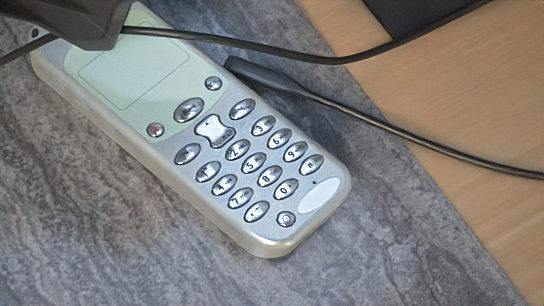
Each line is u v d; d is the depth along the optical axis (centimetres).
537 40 51.0
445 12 50.5
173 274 45.8
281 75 48.2
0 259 45.3
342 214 47.3
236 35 49.4
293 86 48.1
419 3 50.6
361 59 47.2
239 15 49.7
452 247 47.3
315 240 46.8
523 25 51.2
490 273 47.1
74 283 45.3
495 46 50.7
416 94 49.6
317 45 49.6
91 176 46.8
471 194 48.3
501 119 49.6
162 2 49.6
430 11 50.5
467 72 50.1
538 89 50.2
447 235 47.4
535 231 48.1
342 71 49.4
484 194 48.4
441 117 49.3
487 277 47.0
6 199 46.1
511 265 47.5
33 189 46.3
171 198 46.8
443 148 48.4
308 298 46.0
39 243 45.6
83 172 46.8
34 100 47.6
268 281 46.1
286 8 50.1
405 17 50.3
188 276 45.8
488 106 49.7
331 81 49.2
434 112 49.4
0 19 48.6
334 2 50.6
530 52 50.8
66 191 46.4
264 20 49.8
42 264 45.4
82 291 45.2
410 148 48.7
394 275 46.7
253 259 46.3
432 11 50.5
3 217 45.8
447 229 47.5
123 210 46.4
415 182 48.1
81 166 46.8
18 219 45.9
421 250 47.1
